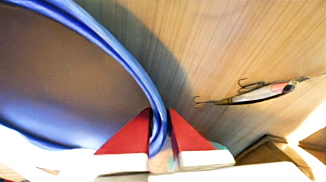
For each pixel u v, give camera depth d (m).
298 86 0.092
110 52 0.064
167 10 0.060
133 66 0.053
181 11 0.060
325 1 0.059
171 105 0.103
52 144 0.132
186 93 0.094
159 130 0.114
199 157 0.054
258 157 0.138
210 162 0.053
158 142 0.115
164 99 0.098
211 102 0.098
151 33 0.066
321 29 0.067
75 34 0.064
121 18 0.062
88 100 0.092
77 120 0.107
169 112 0.095
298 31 0.067
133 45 0.070
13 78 0.079
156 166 0.188
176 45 0.071
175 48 0.072
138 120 0.076
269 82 0.089
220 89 0.092
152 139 0.120
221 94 0.096
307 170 0.093
